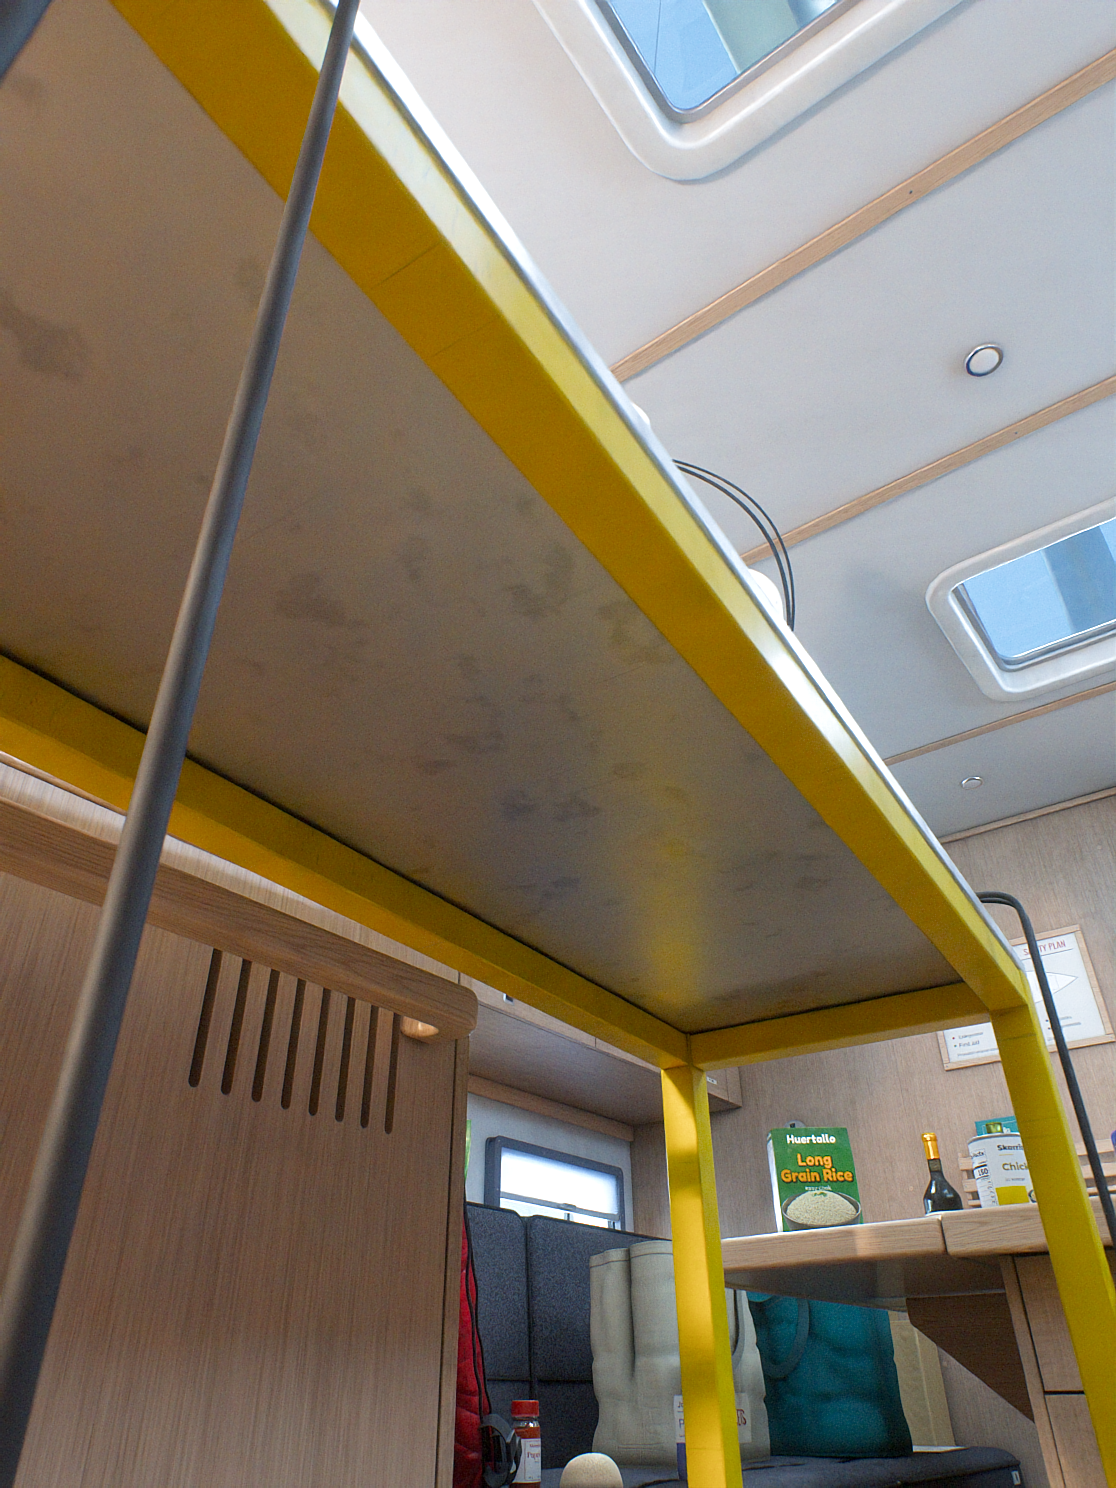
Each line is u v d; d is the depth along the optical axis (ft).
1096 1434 2.424
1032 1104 2.823
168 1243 1.910
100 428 1.305
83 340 1.197
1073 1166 2.702
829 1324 6.676
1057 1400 3.528
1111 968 8.517
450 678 1.767
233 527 0.406
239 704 1.826
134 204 1.062
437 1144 2.571
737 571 1.551
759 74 4.304
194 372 1.236
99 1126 1.878
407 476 1.379
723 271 4.901
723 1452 2.849
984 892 2.692
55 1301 0.257
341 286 1.142
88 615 1.615
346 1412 2.098
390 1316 2.271
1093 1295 2.549
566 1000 2.890
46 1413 1.647
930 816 9.571
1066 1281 2.593
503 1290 6.184
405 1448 2.186
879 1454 6.221
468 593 1.581
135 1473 1.726
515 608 1.612
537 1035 7.919
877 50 4.066
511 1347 6.056
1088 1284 2.565
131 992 2.023
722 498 6.143
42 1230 0.259
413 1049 2.616
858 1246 3.959
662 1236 9.880
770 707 1.655
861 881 2.488
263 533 1.467
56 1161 0.268
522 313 1.102
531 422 1.166
